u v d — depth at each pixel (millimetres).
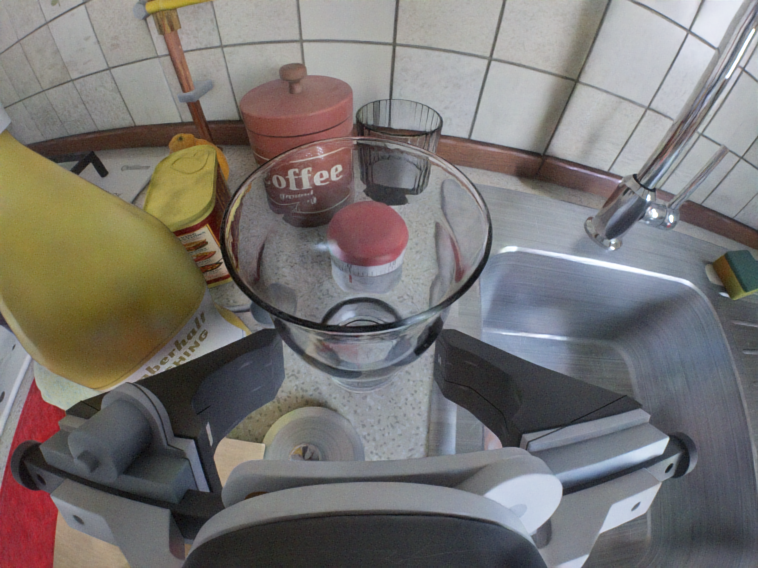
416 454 175
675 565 171
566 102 269
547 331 396
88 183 68
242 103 193
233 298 232
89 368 78
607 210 271
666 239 312
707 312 260
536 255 282
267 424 179
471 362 107
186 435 52
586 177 330
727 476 173
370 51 257
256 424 178
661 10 155
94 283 70
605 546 237
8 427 135
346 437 169
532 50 230
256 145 208
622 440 54
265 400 109
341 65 273
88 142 352
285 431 167
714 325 247
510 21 212
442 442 177
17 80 233
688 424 250
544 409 67
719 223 324
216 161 217
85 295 69
